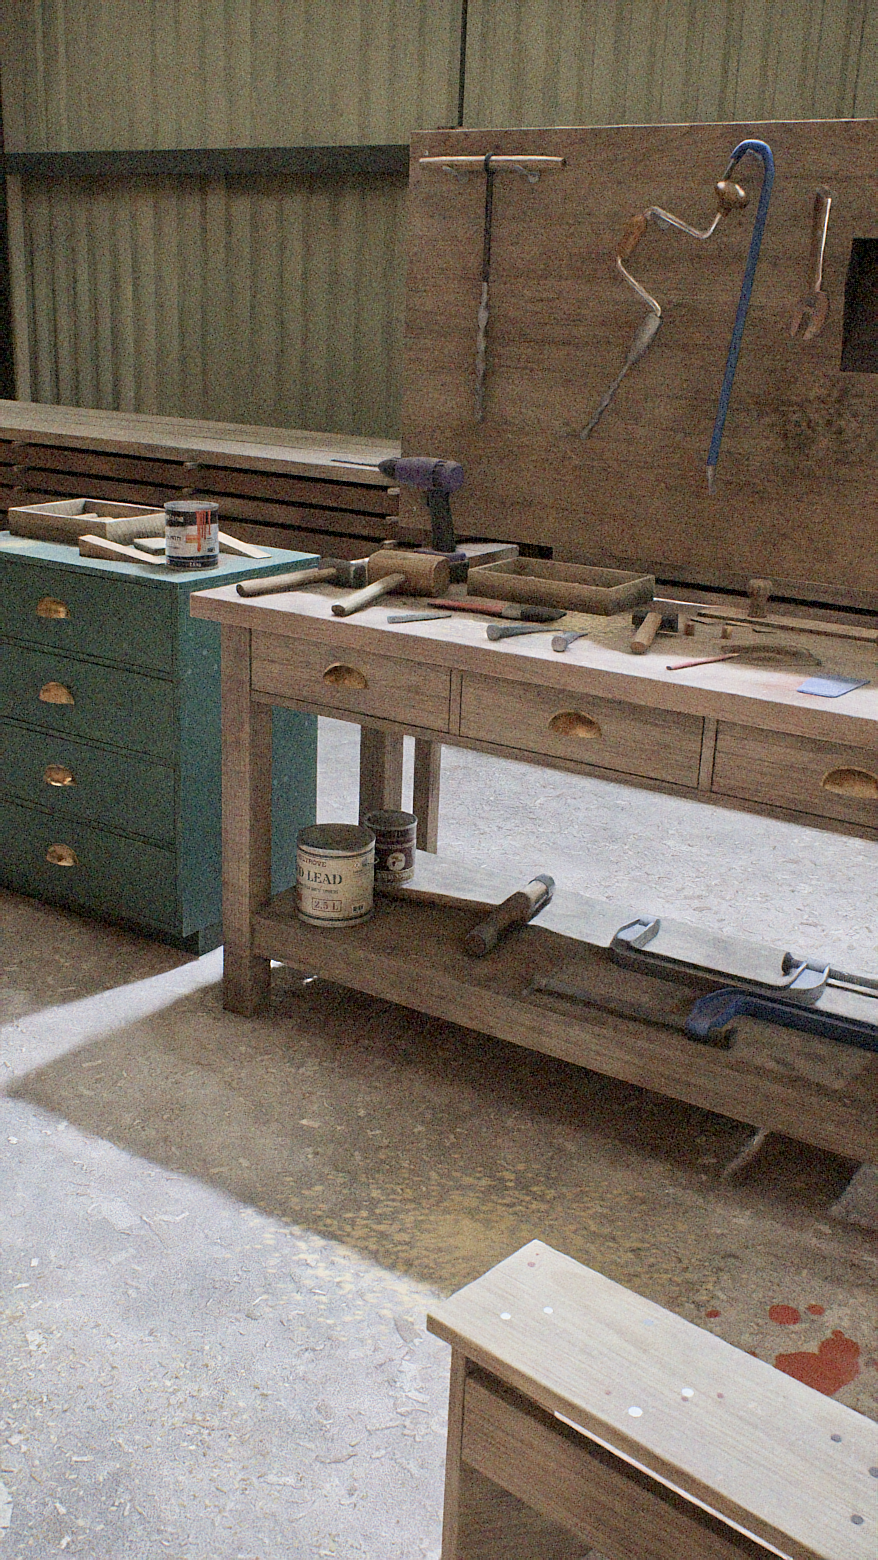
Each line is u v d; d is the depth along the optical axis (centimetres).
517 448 302.9
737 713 224.5
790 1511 126.5
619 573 291.8
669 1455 132.1
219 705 318.9
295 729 342.6
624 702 239.8
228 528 556.9
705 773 234.7
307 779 350.3
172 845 319.6
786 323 266.8
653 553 291.6
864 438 263.9
